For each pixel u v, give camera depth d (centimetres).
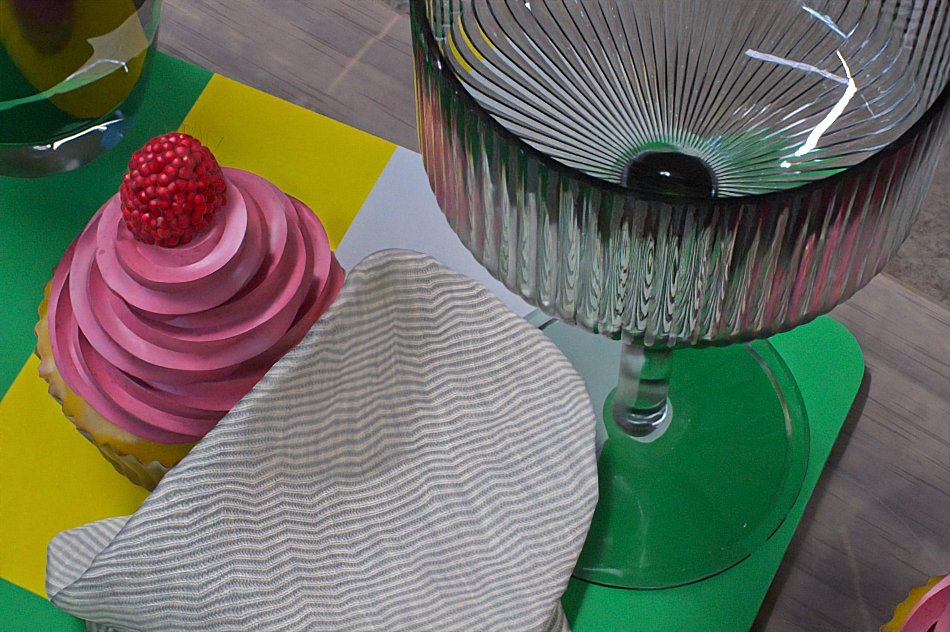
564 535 49.6
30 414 51.6
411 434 49.9
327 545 48.1
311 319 47.8
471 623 48.0
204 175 45.7
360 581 48.2
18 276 53.3
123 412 47.8
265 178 54.7
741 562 50.1
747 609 49.5
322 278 48.2
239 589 46.7
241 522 46.9
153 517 46.4
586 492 49.9
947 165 152.5
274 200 47.7
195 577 46.5
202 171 45.6
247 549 46.9
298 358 47.1
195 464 46.4
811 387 52.2
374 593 48.1
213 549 46.6
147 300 46.2
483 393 51.2
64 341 48.3
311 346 47.2
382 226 54.1
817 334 52.8
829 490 51.4
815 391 52.1
